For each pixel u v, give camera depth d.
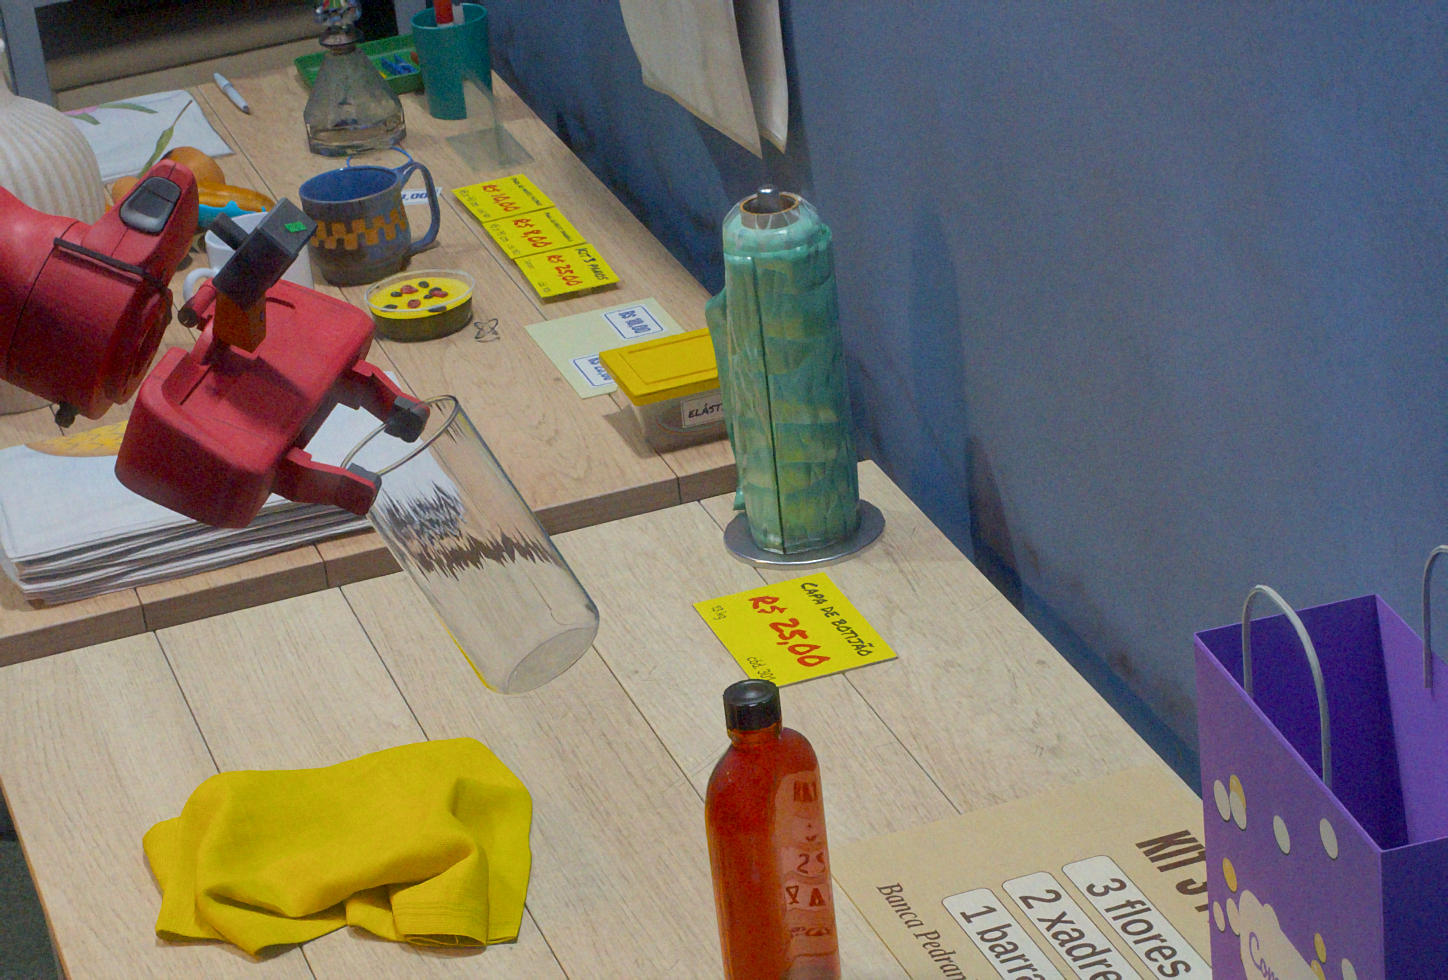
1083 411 2.485
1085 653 2.597
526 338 3.165
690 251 3.360
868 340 2.909
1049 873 2.294
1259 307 2.163
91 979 2.318
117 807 2.512
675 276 3.251
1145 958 2.196
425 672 2.637
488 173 3.541
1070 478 2.541
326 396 1.873
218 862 2.373
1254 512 2.244
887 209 2.784
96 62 4.049
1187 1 2.156
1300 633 1.748
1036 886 2.282
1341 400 2.084
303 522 2.841
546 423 3.001
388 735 2.559
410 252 3.364
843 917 2.281
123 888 2.414
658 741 2.507
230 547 2.832
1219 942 1.972
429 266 3.342
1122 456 2.435
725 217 3.220
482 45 3.668
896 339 2.839
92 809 2.514
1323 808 1.762
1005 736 2.458
